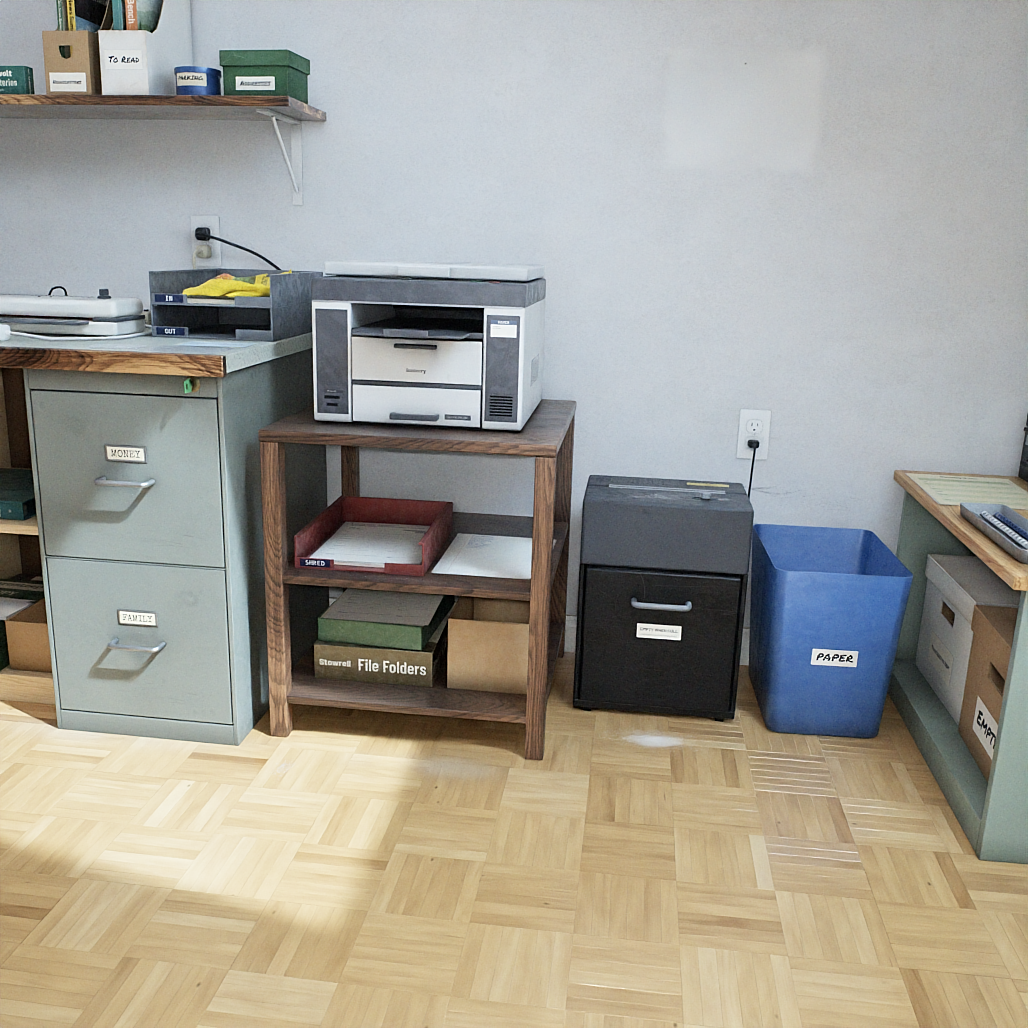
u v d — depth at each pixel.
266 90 2.023
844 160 2.104
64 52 2.026
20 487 2.135
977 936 1.457
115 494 1.842
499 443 1.775
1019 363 2.162
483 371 1.843
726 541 1.992
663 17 2.078
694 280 2.205
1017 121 2.043
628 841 1.671
